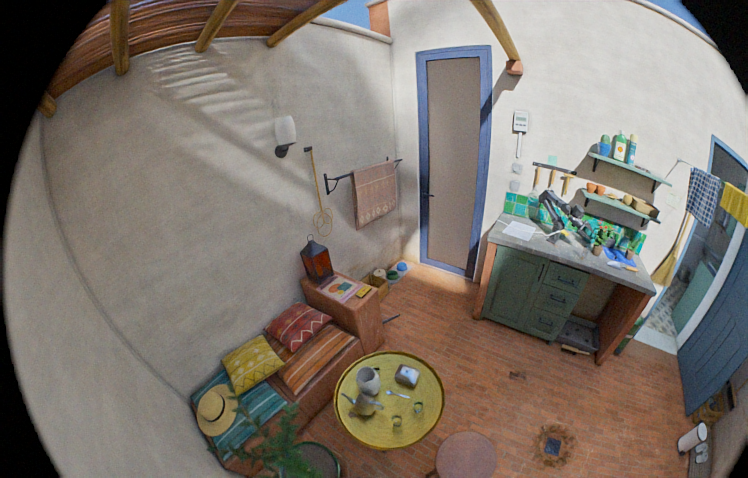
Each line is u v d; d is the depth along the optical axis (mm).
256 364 1159
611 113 920
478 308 1954
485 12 512
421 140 1995
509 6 834
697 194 516
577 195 1423
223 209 1056
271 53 860
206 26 377
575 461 871
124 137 437
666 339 1343
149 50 291
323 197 1654
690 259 1853
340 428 1303
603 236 1175
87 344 304
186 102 639
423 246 2675
